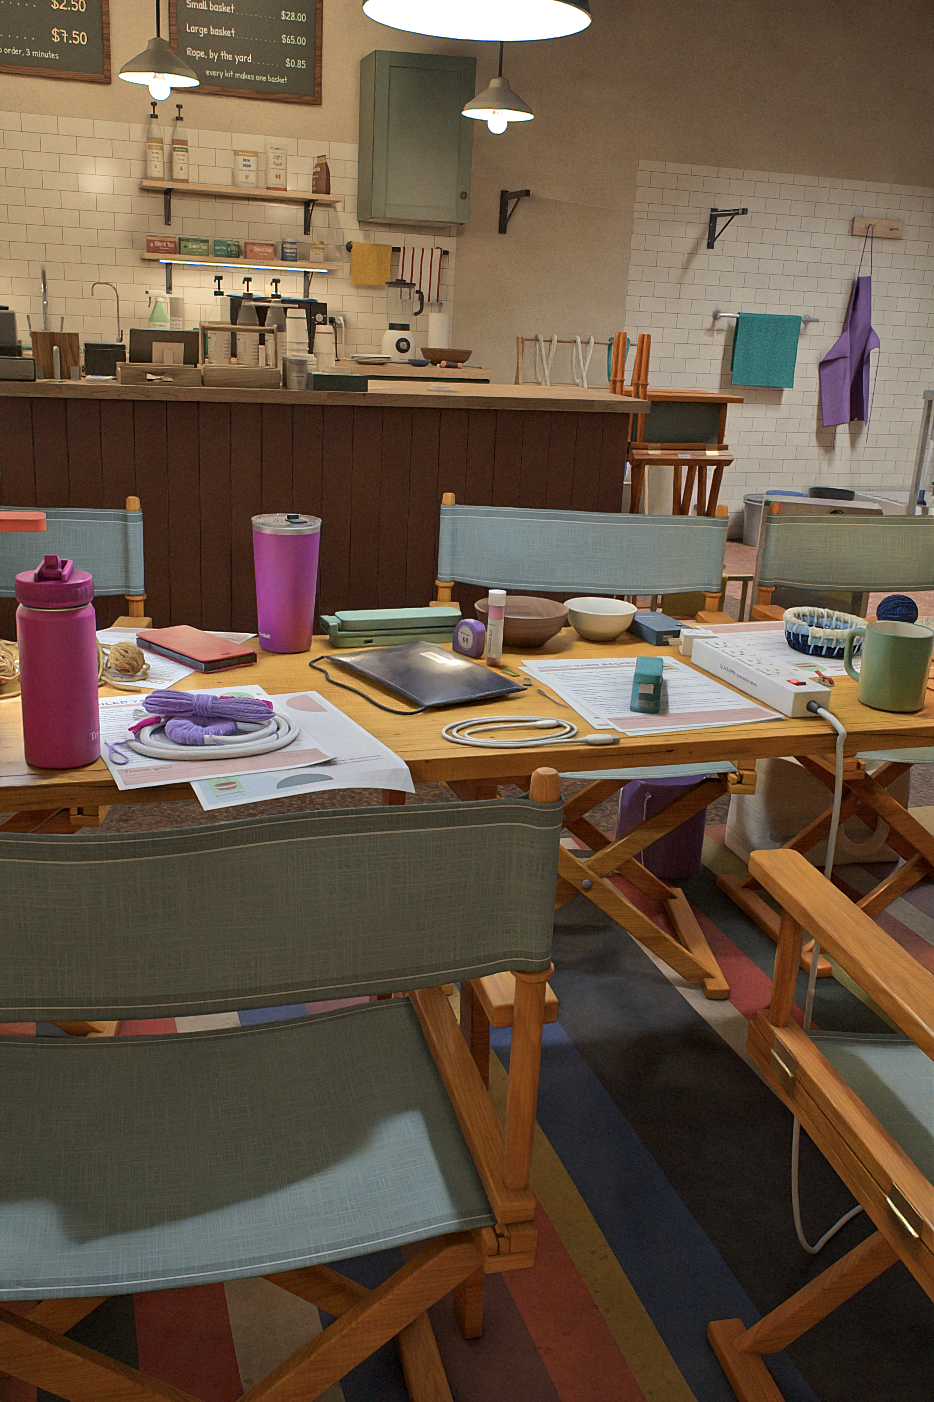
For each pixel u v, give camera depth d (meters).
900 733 1.470
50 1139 1.188
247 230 5.894
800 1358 1.533
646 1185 1.823
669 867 2.809
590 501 4.484
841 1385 1.497
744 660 1.593
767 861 1.353
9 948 0.916
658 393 4.677
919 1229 1.091
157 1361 1.479
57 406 3.833
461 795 1.435
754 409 7.006
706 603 2.488
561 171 6.270
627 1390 1.474
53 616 1.158
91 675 1.199
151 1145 1.198
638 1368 1.506
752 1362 1.491
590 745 1.353
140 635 1.617
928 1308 1.622
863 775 2.305
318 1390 1.119
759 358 6.822
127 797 1.199
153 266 5.814
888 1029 2.262
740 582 6.025
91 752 1.218
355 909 0.972
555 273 6.418
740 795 2.922
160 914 0.932
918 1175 1.140
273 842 0.945
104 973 0.938
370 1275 1.627
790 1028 1.366
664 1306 1.602
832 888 1.297
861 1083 1.327
